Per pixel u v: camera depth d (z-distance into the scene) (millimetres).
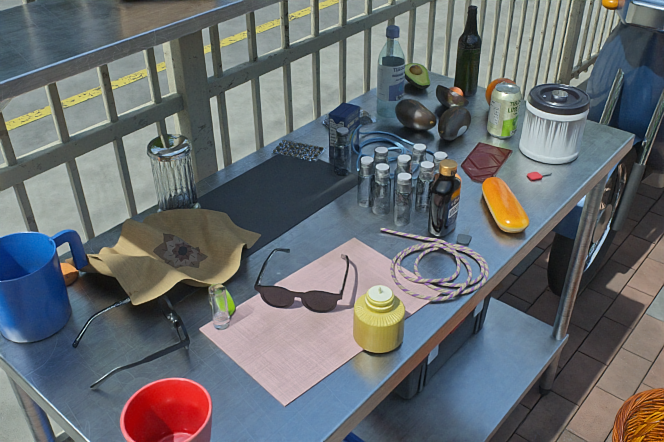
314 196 1357
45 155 1205
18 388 1182
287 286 1135
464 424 1677
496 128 1528
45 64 853
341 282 1141
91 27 962
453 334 1790
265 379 970
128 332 1053
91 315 1085
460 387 1773
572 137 1419
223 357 1009
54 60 864
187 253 1191
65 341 1039
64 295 1052
